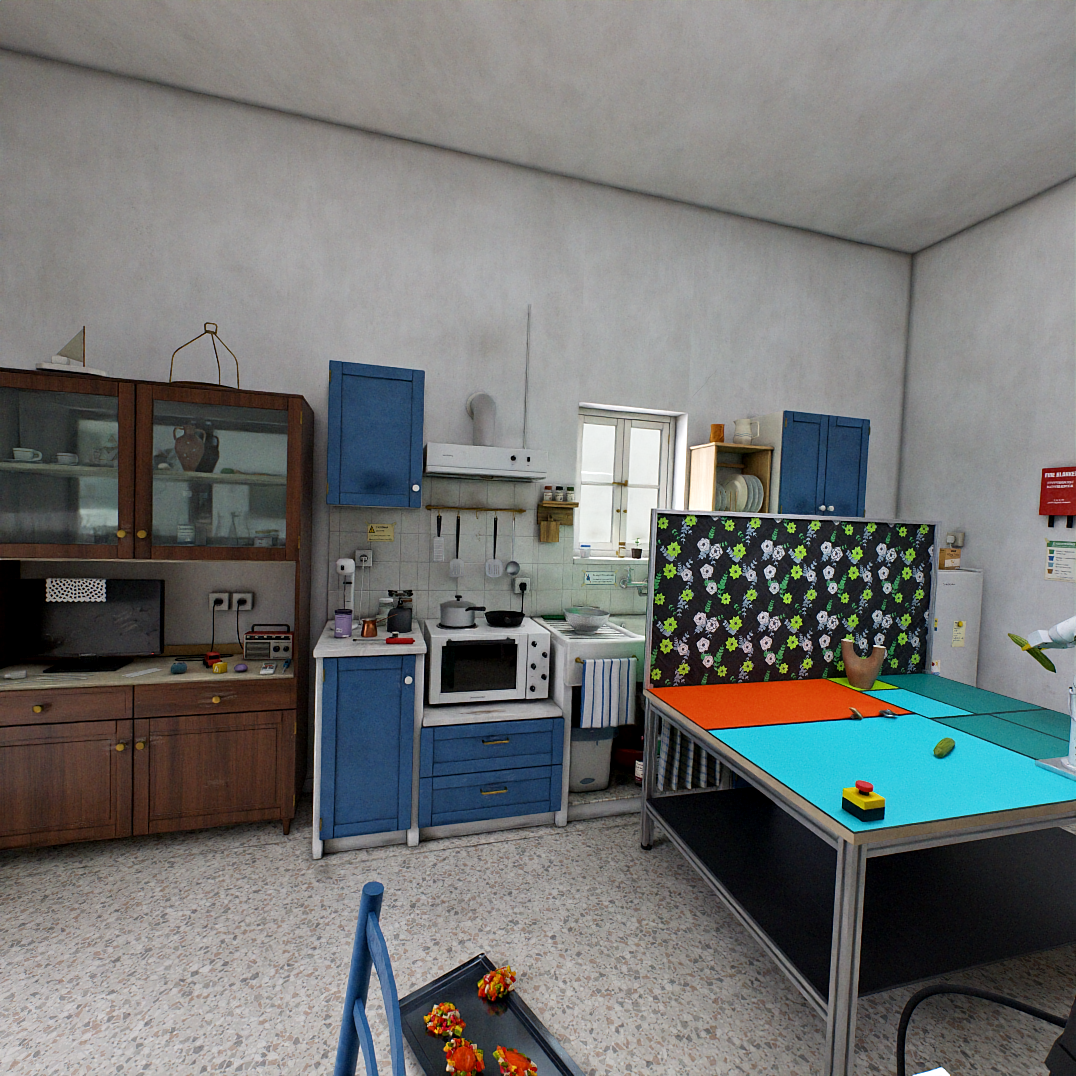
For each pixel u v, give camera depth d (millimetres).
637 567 3182
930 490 3503
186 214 2464
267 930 1828
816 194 3034
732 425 3327
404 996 1598
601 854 2310
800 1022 1561
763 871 1872
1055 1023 361
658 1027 1530
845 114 2440
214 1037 1454
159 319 2455
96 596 2287
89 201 2360
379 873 2136
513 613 2769
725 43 2102
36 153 2300
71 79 2321
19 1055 1388
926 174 2829
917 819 1369
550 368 2983
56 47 2235
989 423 3173
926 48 2091
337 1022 1509
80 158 2343
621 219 3057
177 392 2123
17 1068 1356
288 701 2292
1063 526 2818
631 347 3112
